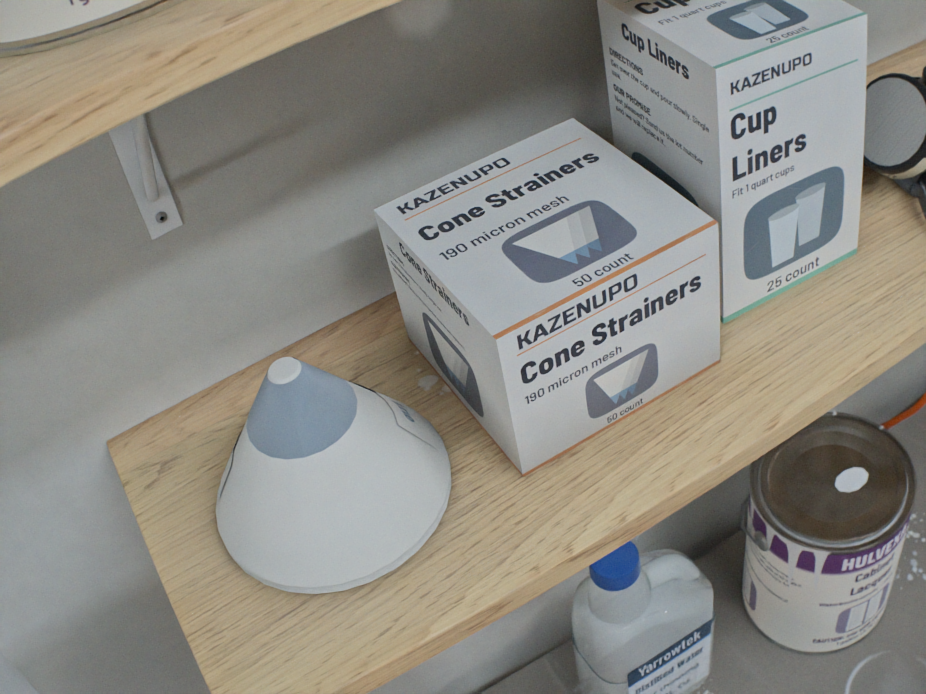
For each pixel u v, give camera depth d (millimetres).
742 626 1072
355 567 583
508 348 558
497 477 629
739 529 1240
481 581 578
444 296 600
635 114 671
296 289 727
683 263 591
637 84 649
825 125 620
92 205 613
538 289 572
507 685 1078
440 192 654
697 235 583
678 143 635
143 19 370
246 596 598
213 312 703
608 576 860
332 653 561
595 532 588
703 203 640
